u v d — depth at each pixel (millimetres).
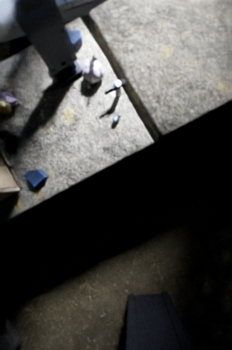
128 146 351
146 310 906
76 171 355
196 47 349
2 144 367
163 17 355
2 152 362
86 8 472
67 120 360
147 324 816
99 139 355
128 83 363
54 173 358
